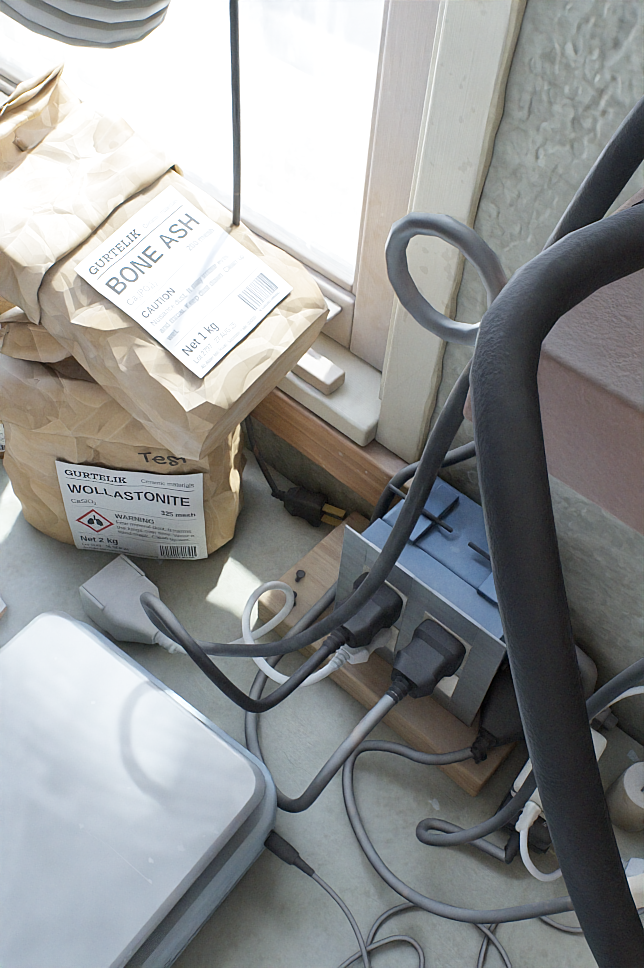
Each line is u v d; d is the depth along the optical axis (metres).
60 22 0.321
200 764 0.514
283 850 0.527
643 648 0.561
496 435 0.094
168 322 0.491
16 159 0.548
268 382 0.545
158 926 0.482
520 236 0.442
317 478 0.709
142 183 0.512
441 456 0.295
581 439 0.117
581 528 0.536
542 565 0.093
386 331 0.600
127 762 0.513
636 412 0.109
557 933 0.543
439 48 0.406
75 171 0.531
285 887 0.551
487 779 0.579
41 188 0.527
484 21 0.384
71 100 0.564
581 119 0.385
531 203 0.427
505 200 0.436
